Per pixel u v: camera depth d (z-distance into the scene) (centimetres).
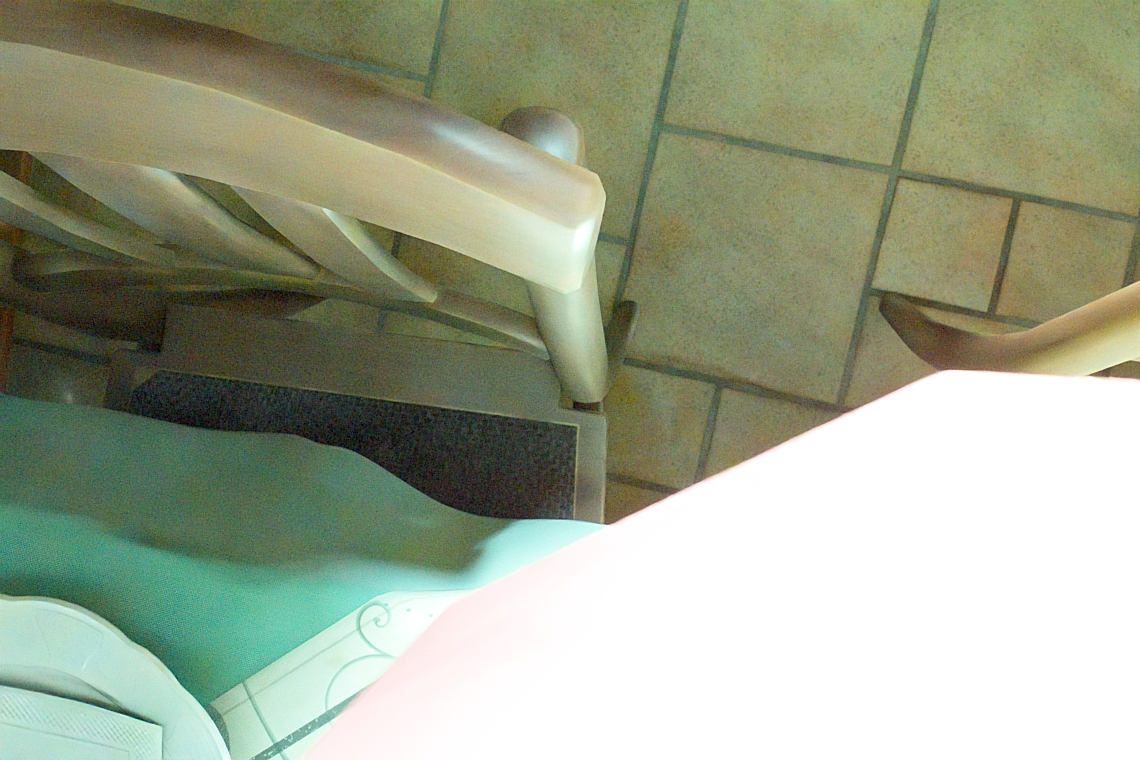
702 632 5.9
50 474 47.5
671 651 5.8
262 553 42.9
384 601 40.8
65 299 60.9
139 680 39.6
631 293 113.9
